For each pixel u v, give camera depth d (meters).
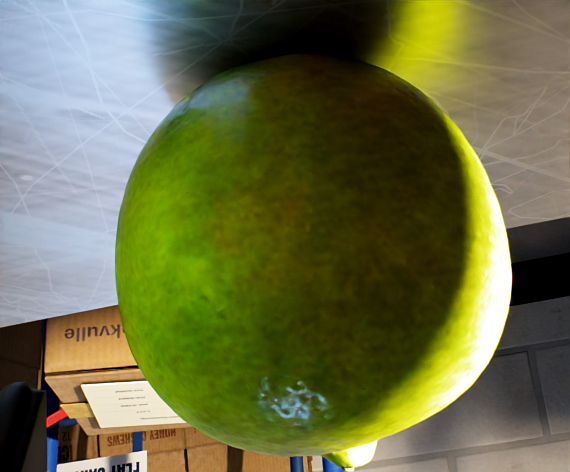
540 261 2.239
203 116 0.099
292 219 0.091
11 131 0.123
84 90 0.117
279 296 0.091
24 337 1.822
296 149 0.093
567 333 2.154
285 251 0.091
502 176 0.141
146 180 0.100
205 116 0.099
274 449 0.102
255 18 0.108
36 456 0.073
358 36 0.112
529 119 0.129
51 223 0.144
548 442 2.067
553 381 2.119
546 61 0.119
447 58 0.117
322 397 0.093
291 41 0.112
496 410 2.125
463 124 0.129
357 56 0.115
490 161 0.138
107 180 0.135
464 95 0.124
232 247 0.092
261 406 0.095
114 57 0.112
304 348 0.091
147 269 0.098
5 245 0.148
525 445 2.078
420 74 0.119
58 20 0.106
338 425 0.096
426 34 0.113
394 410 0.096
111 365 1.026
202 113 0.099
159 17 0.107
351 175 0.092
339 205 0.091
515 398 2.125
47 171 0.132
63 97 0.118
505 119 0.129
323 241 0.091
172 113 0.105
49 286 0.161
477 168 0.103
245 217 0.092
